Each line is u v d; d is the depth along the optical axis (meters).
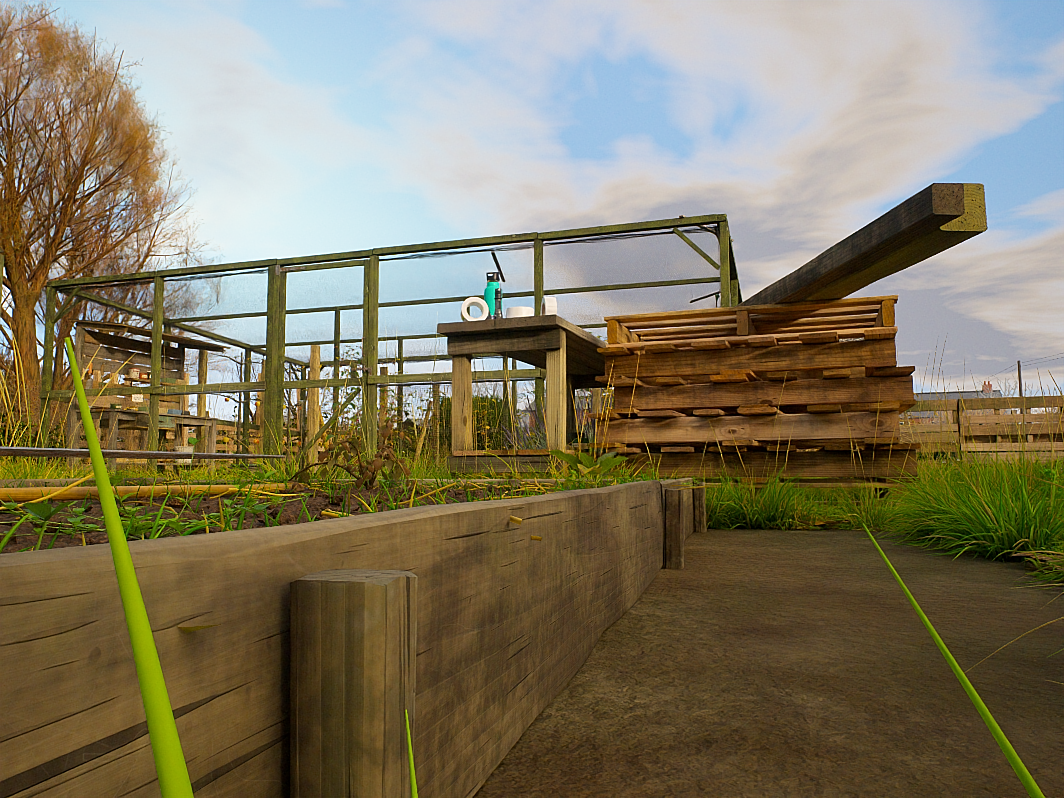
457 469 2.851
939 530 1.689
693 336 3.276
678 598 1.025
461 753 0.384
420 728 0.338
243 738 0.223
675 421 2.757
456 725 0.379
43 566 0.165
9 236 22.489
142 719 0.186
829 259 2.283
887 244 2.004
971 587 1.107
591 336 3.082
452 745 0.373
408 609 0.246
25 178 22.705
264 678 0.234
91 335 8.207
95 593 0.175
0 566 0.156
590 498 0.721
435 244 6.651
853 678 0.629
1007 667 0.662
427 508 0.379
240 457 2.343
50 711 0.161
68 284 7.852
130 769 0.181
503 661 0.455
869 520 2.155
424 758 0.341
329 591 0.231
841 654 0.711
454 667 0.379
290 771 0.233
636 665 0.675
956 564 1.373
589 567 0.705
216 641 0.215
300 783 0.228
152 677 0.059
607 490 0.843
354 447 2.118
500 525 0.456
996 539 1.390
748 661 0.687
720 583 1.158
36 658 0.159
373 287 6.803
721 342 2.706
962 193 1.778
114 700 0.178
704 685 0.611
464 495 1.928
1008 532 1.390
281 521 0.866
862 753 0.464
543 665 0.543
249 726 0.226
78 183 22.127
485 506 0.434
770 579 1.198
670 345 2.774
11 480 2.134
